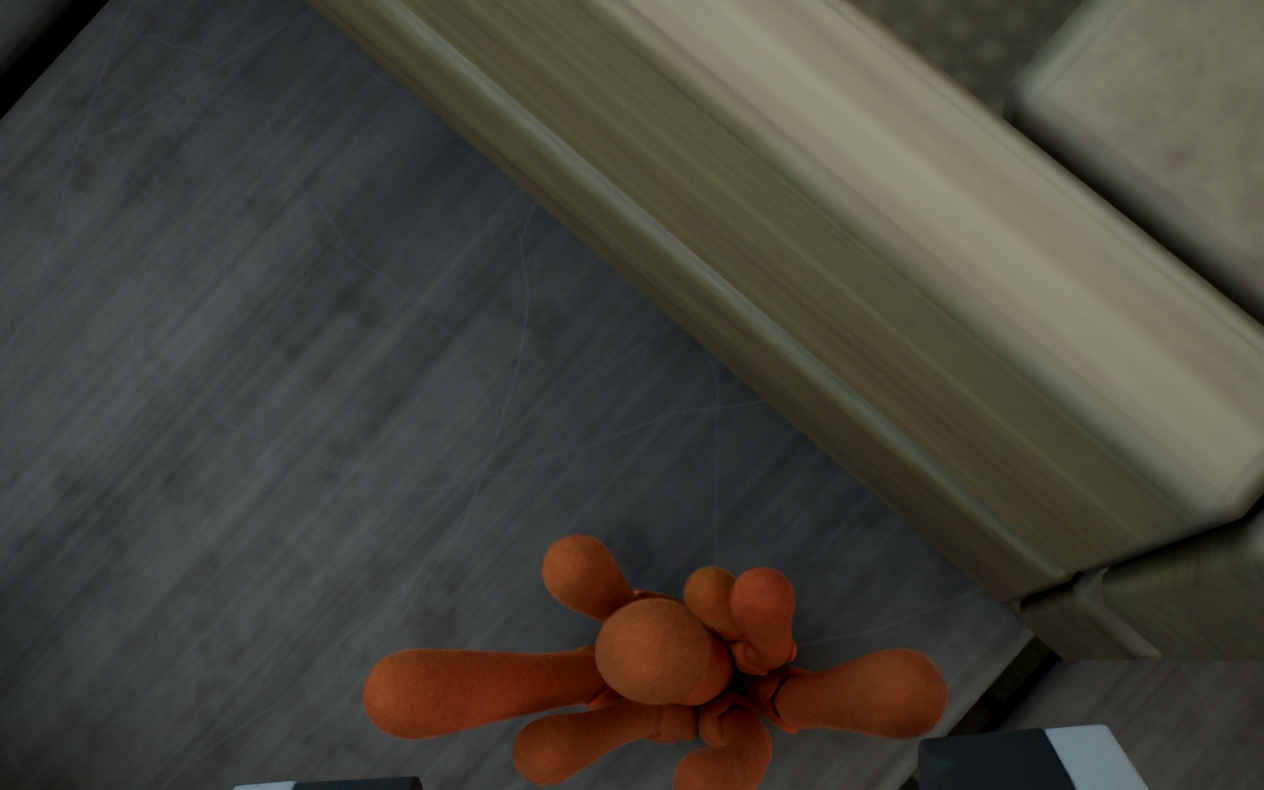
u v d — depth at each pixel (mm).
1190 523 80
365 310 219
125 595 218
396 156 221
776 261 106
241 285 221
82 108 228
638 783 206
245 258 222
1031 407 85
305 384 218
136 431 220
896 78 82
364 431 217
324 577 215
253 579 216
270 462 218
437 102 193
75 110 228
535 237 217
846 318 105
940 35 200
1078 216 80
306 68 225
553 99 120
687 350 213
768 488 209
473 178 219
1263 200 80
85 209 226
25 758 216
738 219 104
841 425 158
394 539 214
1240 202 80
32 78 237
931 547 206
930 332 88
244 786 136
